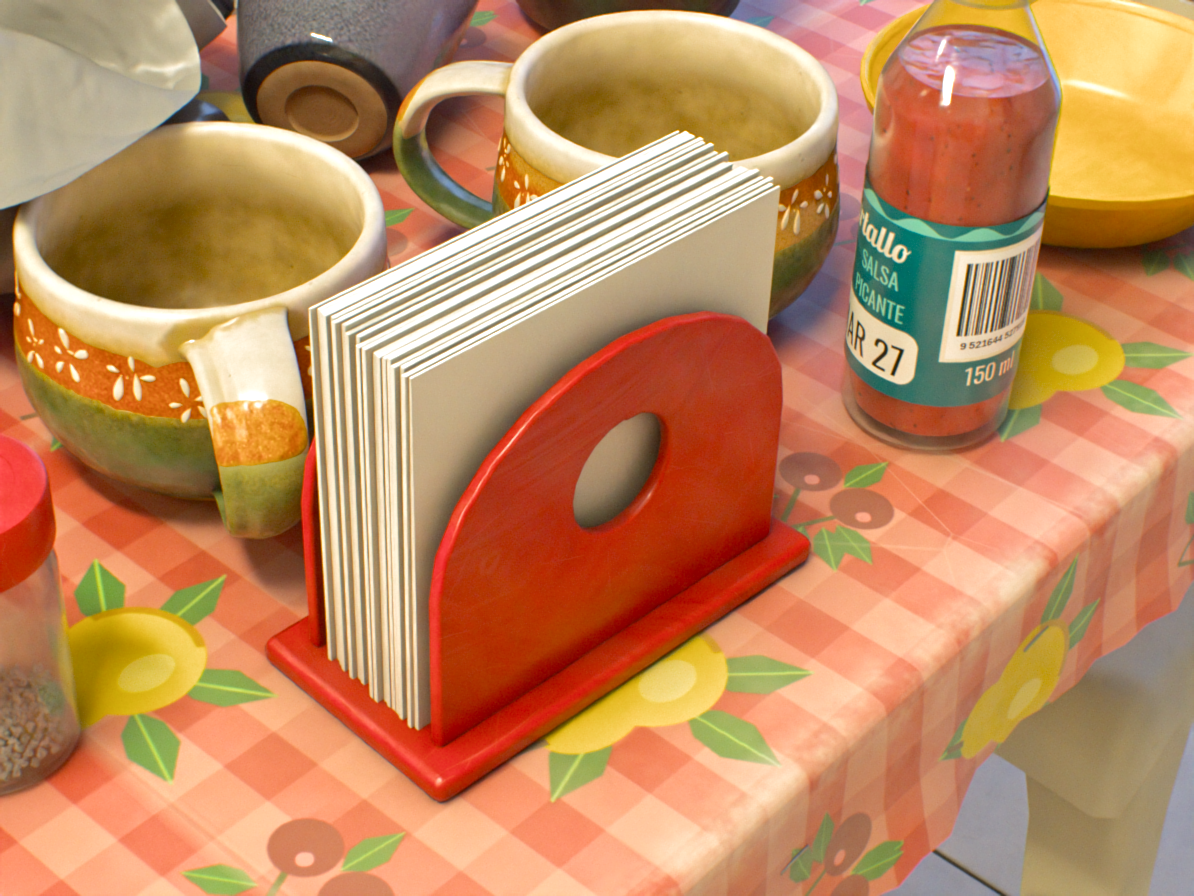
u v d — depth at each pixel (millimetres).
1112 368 672
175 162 629
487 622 517
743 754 541
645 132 714
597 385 505
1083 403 657
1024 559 601
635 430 540
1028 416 652
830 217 654
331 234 636
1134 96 782
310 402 577
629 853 515
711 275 532
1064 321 691
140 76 646
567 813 524
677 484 549
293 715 546
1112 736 988
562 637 543
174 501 609
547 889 505
